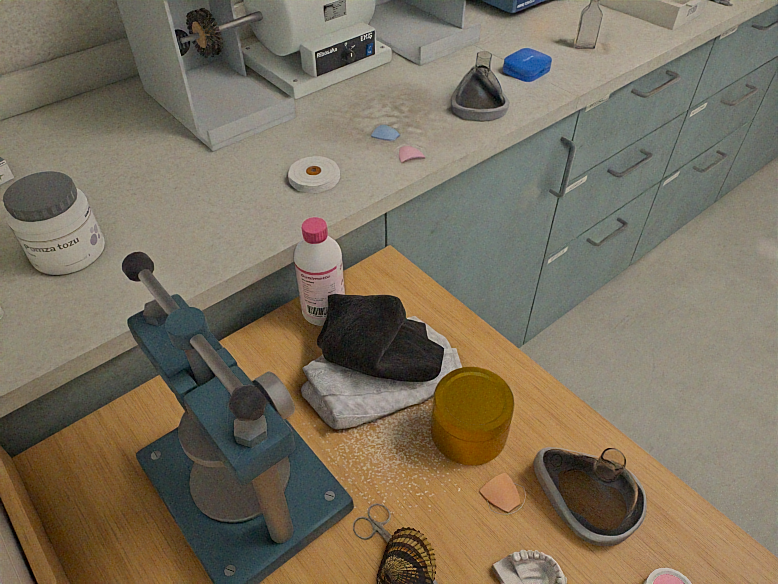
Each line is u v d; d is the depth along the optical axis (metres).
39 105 1.170
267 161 1.054
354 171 1.035
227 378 0.506
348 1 1.167
